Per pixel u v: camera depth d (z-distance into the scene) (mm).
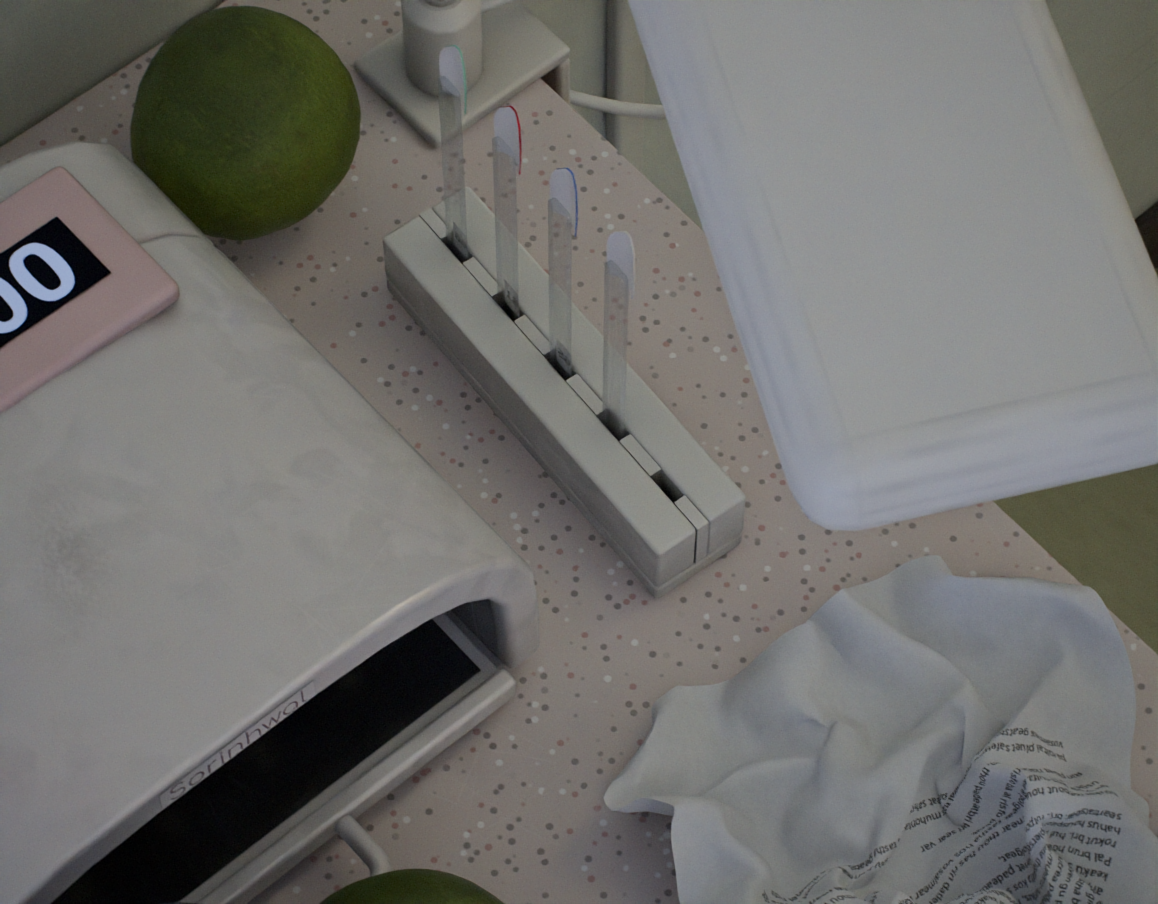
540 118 1147
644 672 1043
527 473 1078
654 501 1038
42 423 975
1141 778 1026
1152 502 1928
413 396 1092
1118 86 1793
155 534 957
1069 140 549
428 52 1124
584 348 1065
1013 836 1003
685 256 1119
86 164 1035
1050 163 547
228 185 1071
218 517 961
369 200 1129
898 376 527
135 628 943
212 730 927
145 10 1147
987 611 1035
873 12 562
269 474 970
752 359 538
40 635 941
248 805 1003
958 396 525
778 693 1021
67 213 1008
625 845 1014
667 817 1018
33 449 971
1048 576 1060
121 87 1152
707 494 1039
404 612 951
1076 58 1728
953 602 1038
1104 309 533
